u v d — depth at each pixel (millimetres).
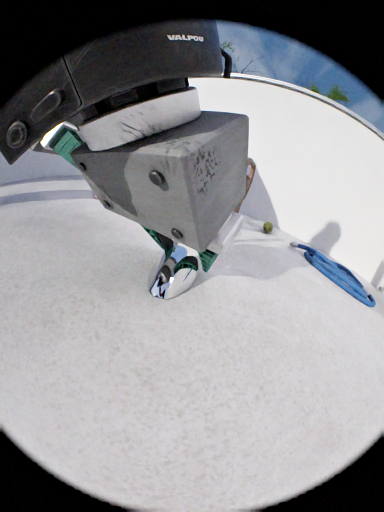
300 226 779
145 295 125
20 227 143
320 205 695
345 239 677
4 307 61
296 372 93
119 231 213
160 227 89
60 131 79
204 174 53
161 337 97
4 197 220
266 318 141
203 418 59
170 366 81
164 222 81
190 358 89
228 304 145
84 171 80
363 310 236
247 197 856
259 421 60
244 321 131
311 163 641
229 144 56
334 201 650
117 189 78
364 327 174
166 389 69
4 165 313
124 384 64
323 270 341
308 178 679
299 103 509
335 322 166
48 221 180
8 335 50
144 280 140
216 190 67
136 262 161
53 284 99
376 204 514
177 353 90
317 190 677
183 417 58
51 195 297
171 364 83
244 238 374
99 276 126
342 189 605
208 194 63
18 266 95
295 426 55
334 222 684
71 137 87
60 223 185
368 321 198
